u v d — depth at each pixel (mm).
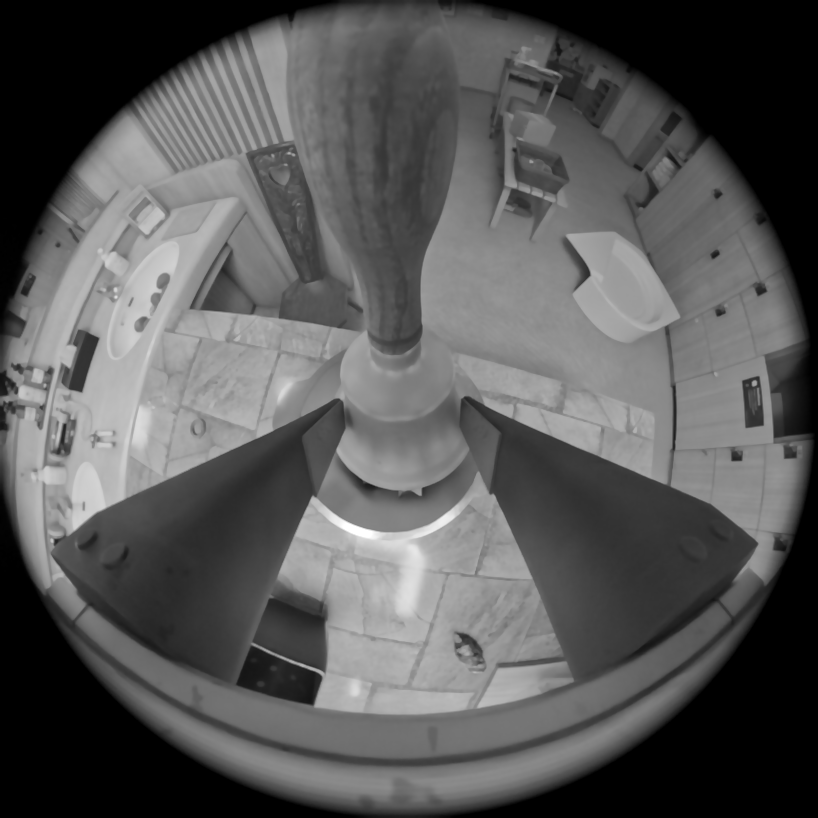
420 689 356
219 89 256
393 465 117
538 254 1433
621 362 1318
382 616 392
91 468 524
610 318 1220
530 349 1311
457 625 389
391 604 397
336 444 102
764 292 458
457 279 1375
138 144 321
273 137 467
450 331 1317
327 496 258
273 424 250
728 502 657
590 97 1839
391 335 66
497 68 1591
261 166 507
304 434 70
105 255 479
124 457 496
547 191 1009
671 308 1178
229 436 443
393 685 358
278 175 623
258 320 483
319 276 965
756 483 505
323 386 276
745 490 565
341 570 407
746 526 494
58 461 459
